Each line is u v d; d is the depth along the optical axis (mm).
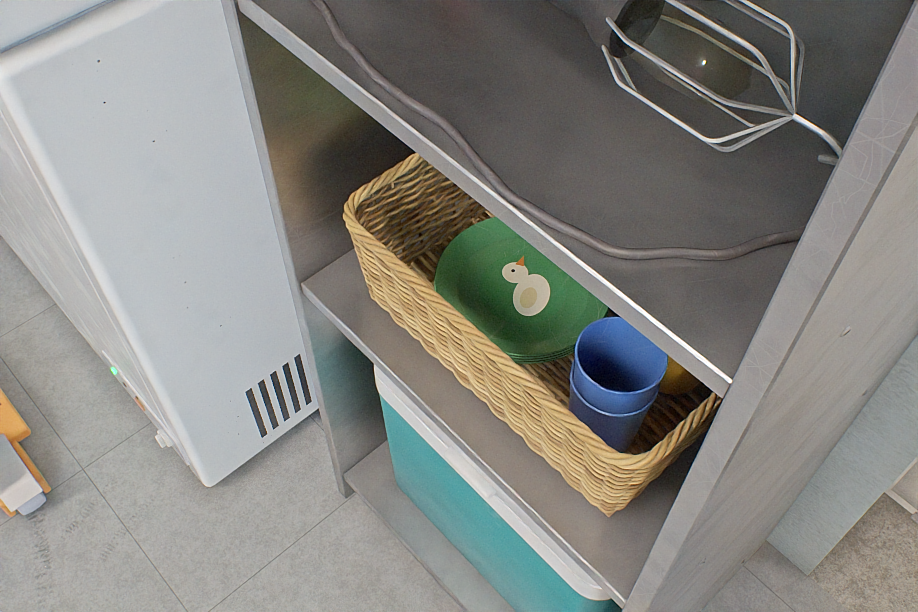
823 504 1147
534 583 1020
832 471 1095
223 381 1159
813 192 527
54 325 1514
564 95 575
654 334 480
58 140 769
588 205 521
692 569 739
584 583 891
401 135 571
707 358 460
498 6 629
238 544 1293
